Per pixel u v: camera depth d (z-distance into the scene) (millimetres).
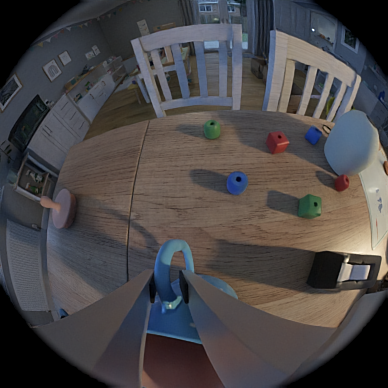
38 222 906
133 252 160
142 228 172
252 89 1436
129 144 237
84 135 1557
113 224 179
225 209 169
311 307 90
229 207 169
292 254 133
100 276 148
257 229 154
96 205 196
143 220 176
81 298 129
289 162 181
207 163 197
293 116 219
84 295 132
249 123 219
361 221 115
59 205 175
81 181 224
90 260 159
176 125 237
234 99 506
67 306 114
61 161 1153
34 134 641
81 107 1347
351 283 59
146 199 188
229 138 210
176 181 192
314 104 1266
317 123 207
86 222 186
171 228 168
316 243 130
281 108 349
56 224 167
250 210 164
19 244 433
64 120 1084
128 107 1612
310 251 128
